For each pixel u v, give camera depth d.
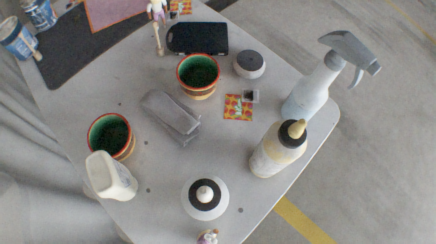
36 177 0.662
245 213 0.437
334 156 1.282
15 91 0.827
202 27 0.581
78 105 0.497
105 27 0.589
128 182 0.375
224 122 0.509
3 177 1.056
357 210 1.162
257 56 0.550
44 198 0.512
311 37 1.641
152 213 0.422
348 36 0.293
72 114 0.487
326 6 1.827
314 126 0.522
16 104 0.737
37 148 0.687
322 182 1.217
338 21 1.760
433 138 1.396
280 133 0.308
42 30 0.574
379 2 2.000
